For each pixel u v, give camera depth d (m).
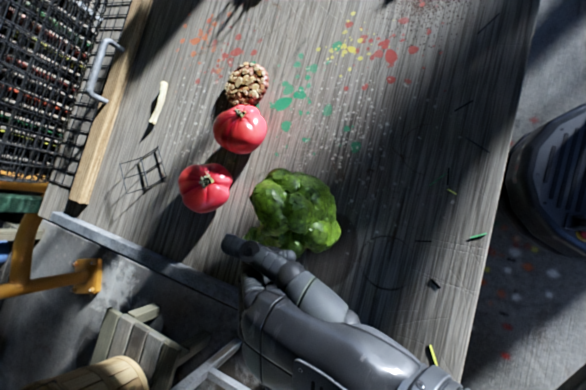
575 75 0.972
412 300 0.351
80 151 0.646
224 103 0.514
